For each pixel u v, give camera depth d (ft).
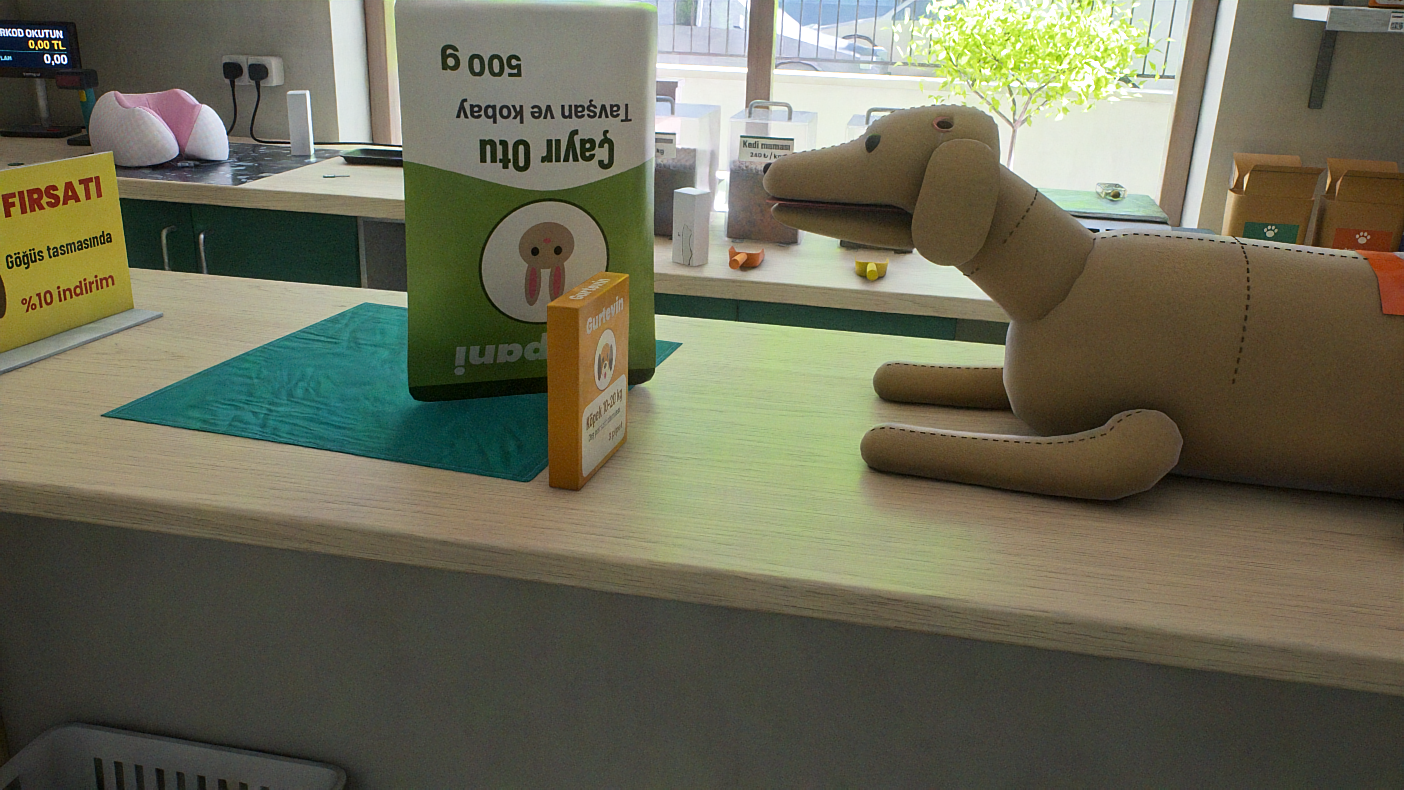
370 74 9.747
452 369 2.983
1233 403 2.521
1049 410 2.676
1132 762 3.073
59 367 3.161
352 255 7.536
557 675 3.342
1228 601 2.174
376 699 3.499
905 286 6.945
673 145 7.752
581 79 2.689
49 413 2.848
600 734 3.380
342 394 3.033
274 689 3.564
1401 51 7.724
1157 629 2.085
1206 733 3.004
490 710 3.429
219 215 7.628
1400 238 7.365
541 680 3.358
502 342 2.958
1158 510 2.541
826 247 7.861
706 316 7.201
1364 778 2.959
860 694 3.167
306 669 3.514
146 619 3.572
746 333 3.675
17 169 3.183
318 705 3.551
